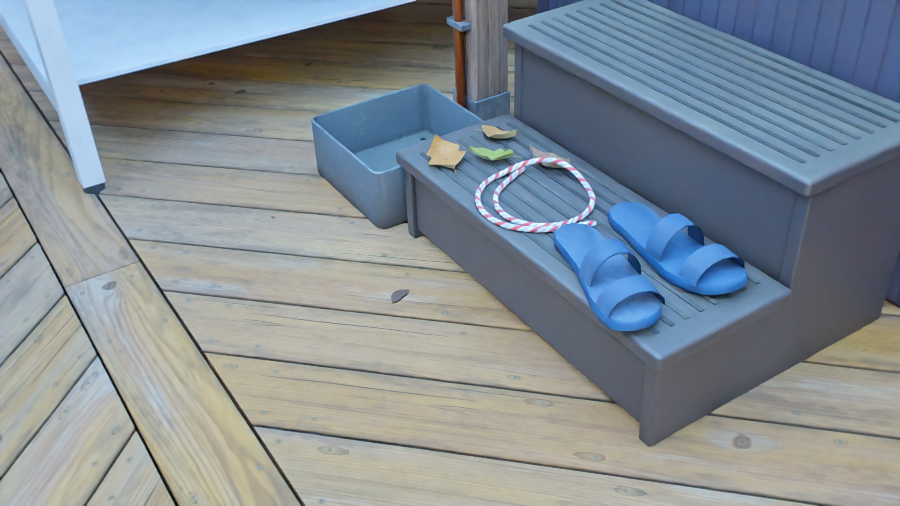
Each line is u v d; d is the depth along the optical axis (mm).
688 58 1583
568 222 1511
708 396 1396
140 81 2466
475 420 1430
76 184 2046
